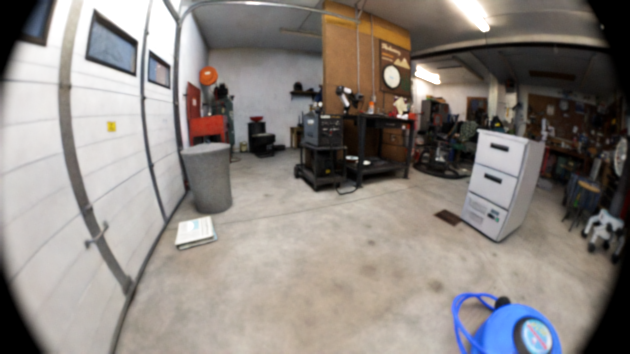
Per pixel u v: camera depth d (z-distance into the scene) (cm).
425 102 611.9
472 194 118.4
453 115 562.3
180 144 178.3
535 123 279.9
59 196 24.7
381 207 164.7
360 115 184.3
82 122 37.3
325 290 80.5
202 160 130.6
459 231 116.0
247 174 261.6
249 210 159.3
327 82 235.9
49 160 20.3
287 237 123.7
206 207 145.6
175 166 160.7
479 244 96.3
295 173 240.9
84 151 40.1
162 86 122.0
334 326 60.7
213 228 126.9
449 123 380.3
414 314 60.7
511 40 138.5
